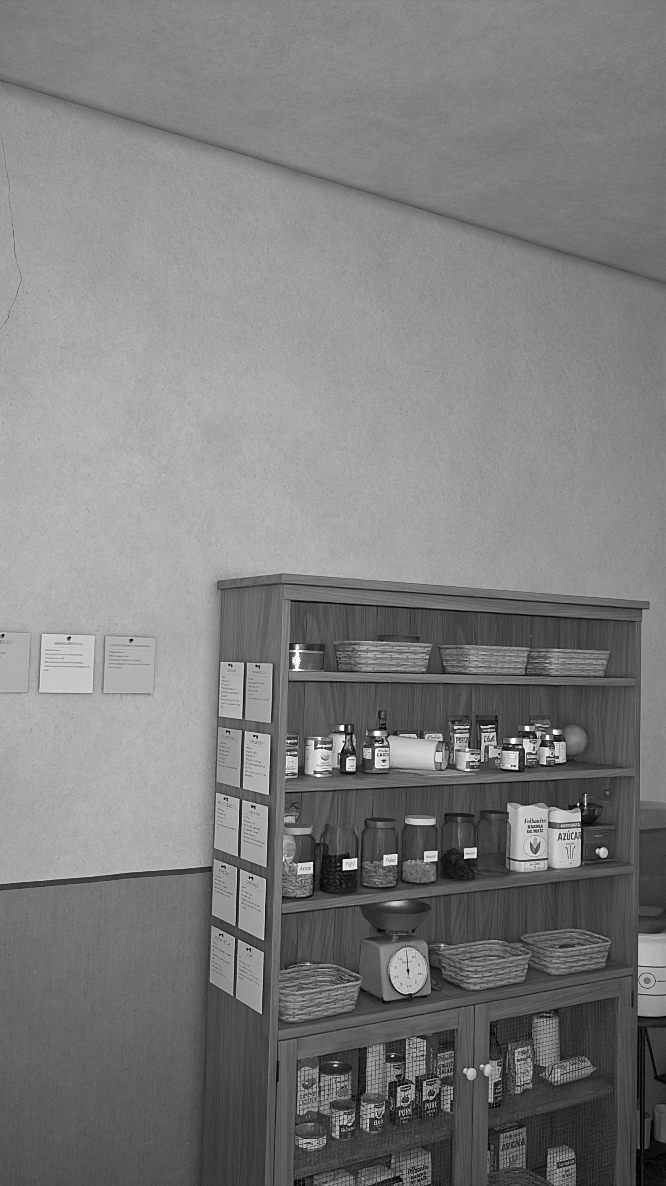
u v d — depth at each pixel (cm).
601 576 381.6
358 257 331.1
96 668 281.8
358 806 320.7
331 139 300.3
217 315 304.6
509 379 362.0
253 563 307.7
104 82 273.7
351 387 327.9
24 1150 267.3
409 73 265.6
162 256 296.3
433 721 336.7
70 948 275.4
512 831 318.8
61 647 276.3
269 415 312.3
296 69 265.2
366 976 295.1
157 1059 286.7
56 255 280.3
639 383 395.7
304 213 321.3
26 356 275.1
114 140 290.1
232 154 309.1
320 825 313.4
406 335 339.8
